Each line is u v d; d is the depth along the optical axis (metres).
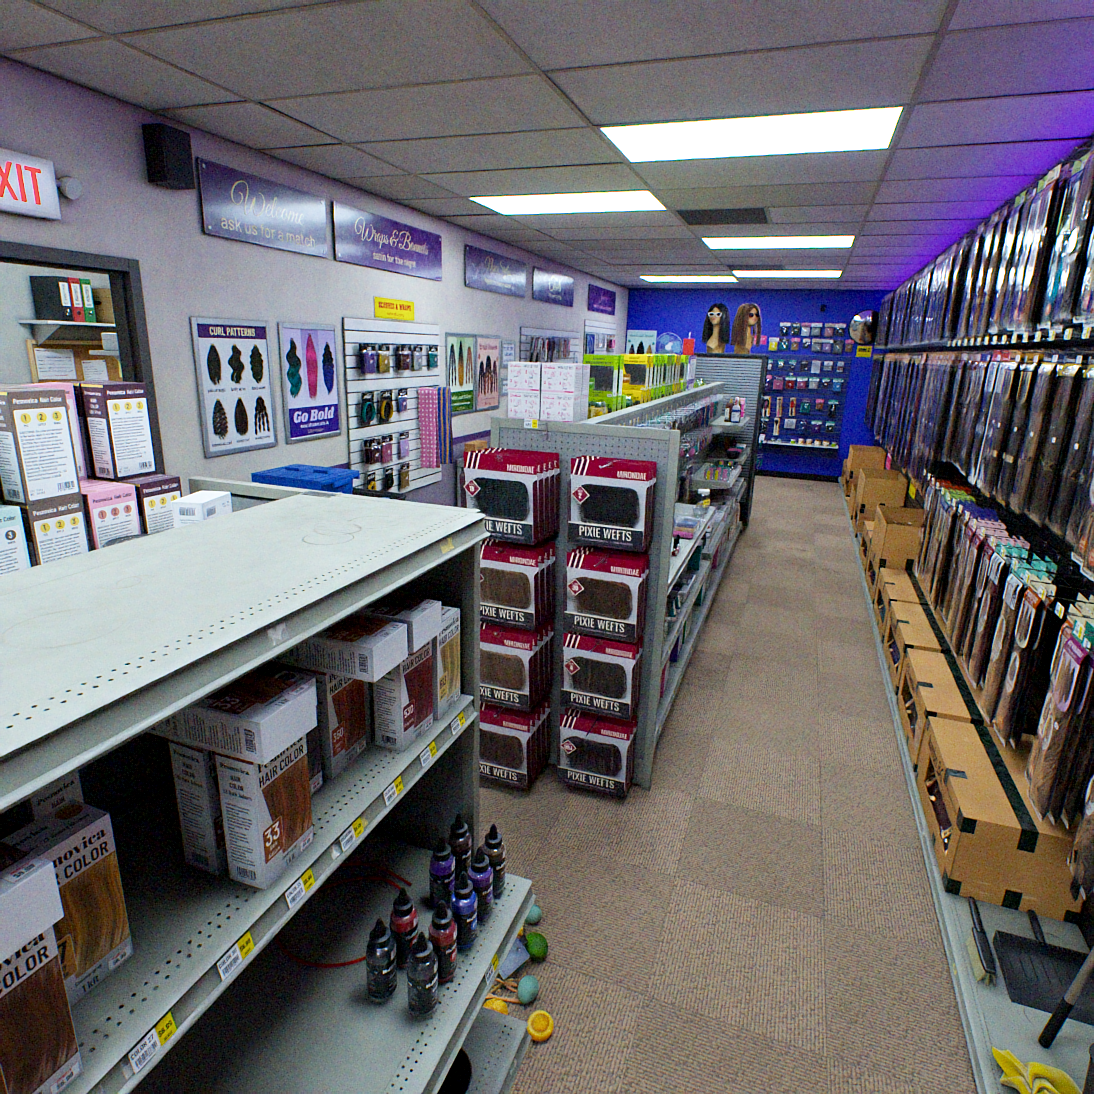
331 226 4.039
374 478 4.686
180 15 2.012
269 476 3.556
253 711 0.717
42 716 0.491
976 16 1.852
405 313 4.874
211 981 0.678
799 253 6.311
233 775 0.732
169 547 0.888
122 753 0.874
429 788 1.311
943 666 3.296
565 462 2.693
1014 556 2.513
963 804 2.277
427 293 5.125
